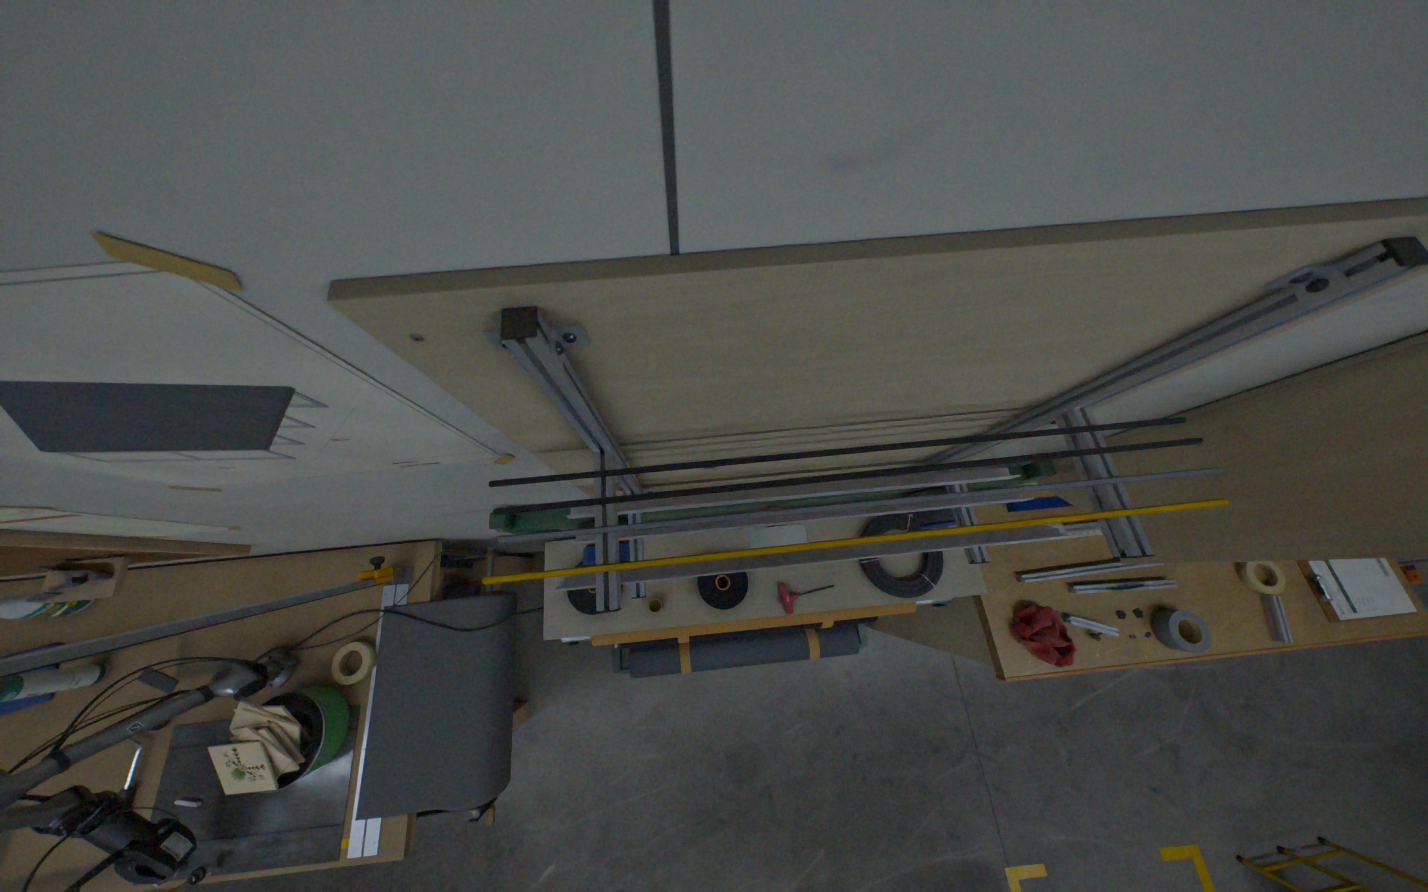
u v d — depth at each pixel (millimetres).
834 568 1143
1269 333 391
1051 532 689
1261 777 1817
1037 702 1908
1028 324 330
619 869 1713
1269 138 207
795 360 351
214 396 343
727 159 190
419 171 182
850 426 542
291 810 1035
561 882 1700
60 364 284
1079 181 221
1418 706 1904
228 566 1225
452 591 1706
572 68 151
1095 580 1215
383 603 1190
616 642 1276
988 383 443
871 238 246
